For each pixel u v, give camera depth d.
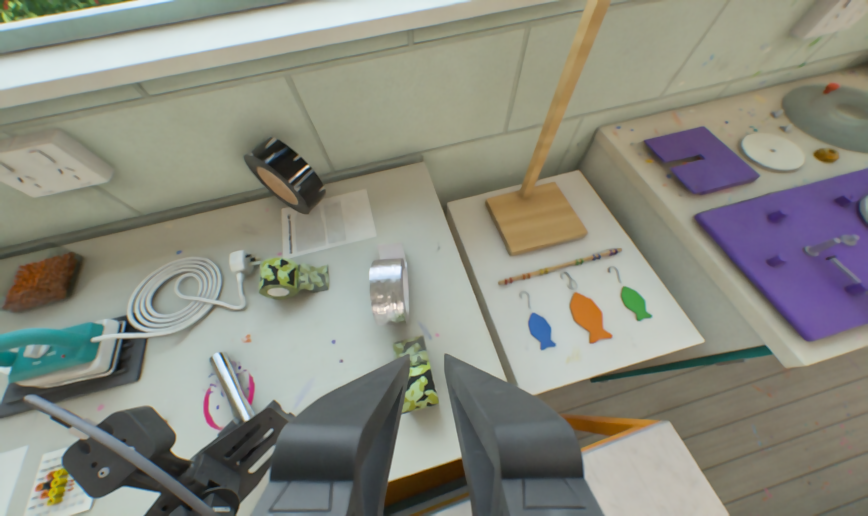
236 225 0.540
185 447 0.371
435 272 0.472
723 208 0.529
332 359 0.414
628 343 0.499
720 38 0.556
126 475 0.201
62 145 0.396
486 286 0.563
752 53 0.610
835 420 1.011
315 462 0.061
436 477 0.814
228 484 0.247
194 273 0.494
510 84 0.522
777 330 0.440
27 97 0.346
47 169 0.410
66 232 0.544
